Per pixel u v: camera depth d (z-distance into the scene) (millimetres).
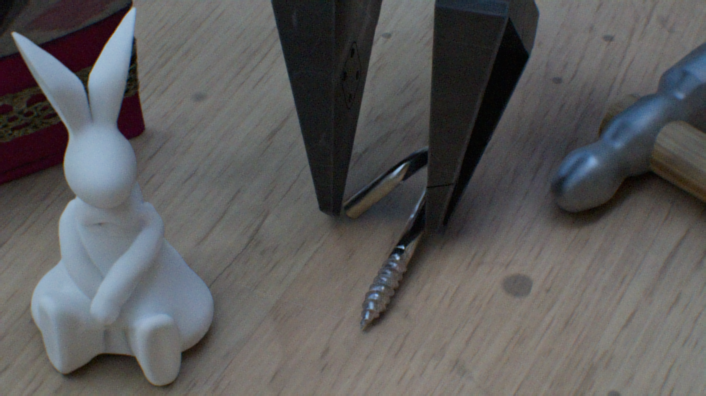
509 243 607
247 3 725
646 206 622
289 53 576
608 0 726
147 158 645
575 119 662
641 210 621
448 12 550
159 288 548
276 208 622
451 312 581
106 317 537
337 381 556
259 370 560
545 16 716
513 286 590
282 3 567
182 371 560
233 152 647
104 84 509
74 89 508
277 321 578
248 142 652
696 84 634
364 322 571
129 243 537
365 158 644
